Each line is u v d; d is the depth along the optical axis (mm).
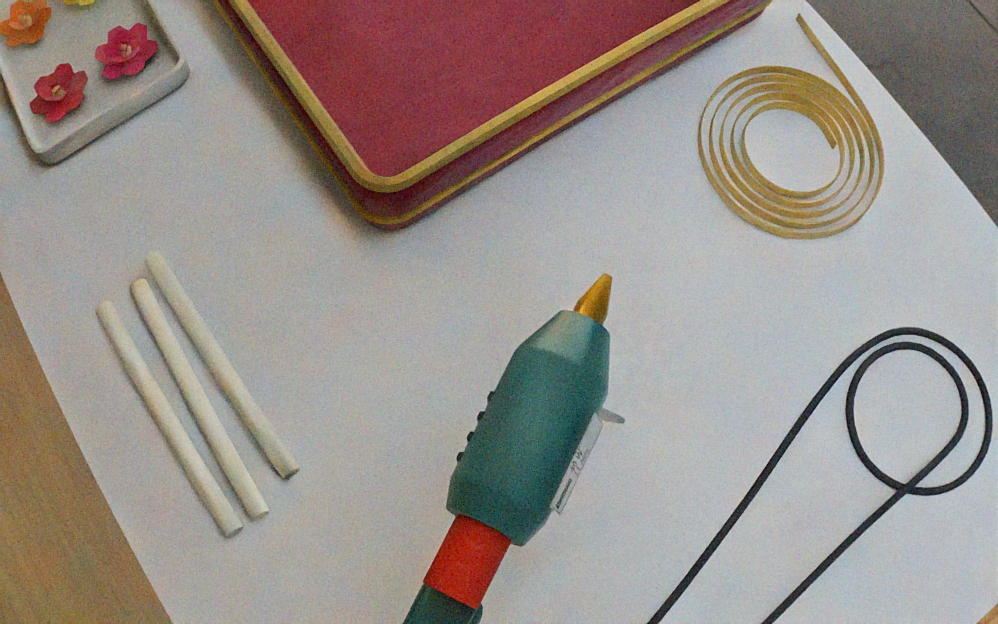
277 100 575
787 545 492
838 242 548
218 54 586
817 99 574
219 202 553
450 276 539
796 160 565
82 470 482
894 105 579
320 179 557
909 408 516
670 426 512
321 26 583
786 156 565
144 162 561
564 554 491
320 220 549
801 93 577
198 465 493
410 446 508
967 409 511
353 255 542
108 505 492
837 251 546
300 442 508
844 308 535
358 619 479
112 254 542
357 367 522
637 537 494
